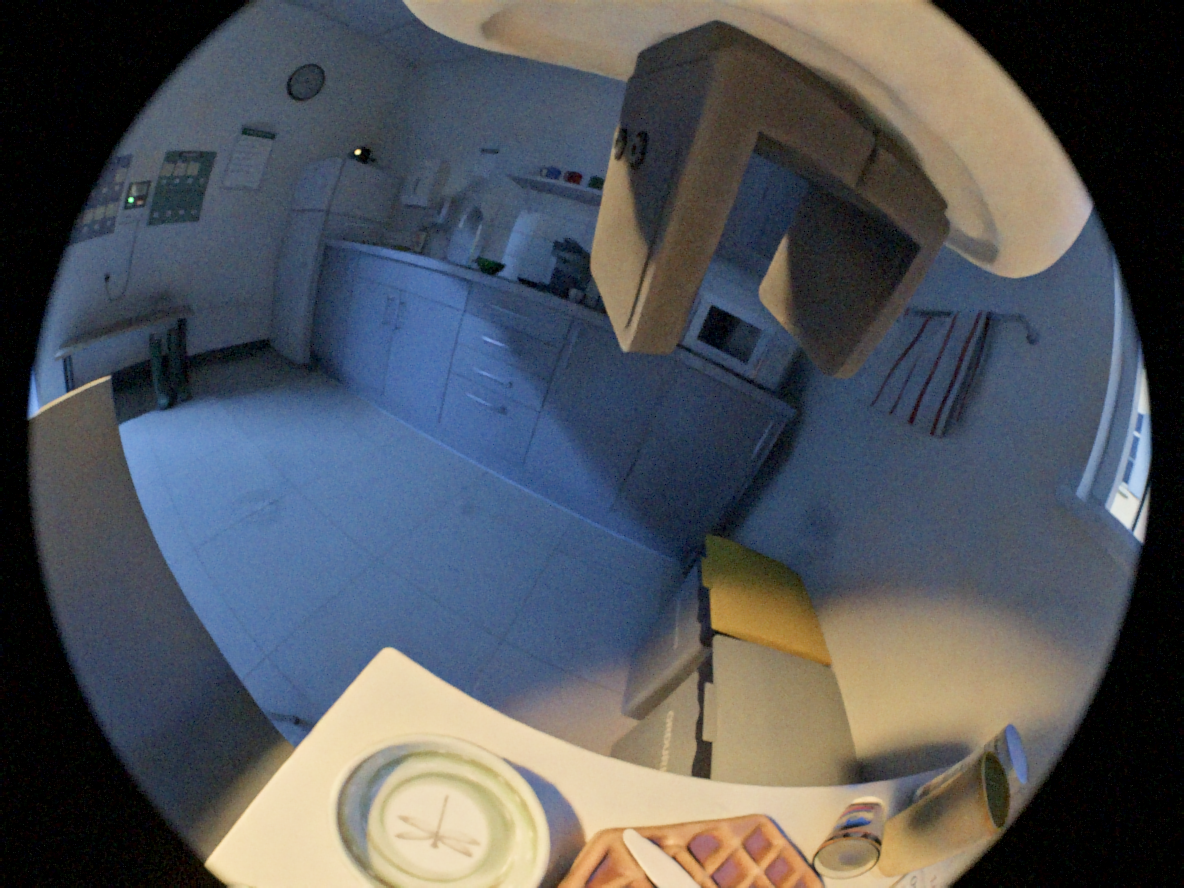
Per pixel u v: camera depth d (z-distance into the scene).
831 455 0.940
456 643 0.813
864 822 0.065
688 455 1.287
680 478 1.328
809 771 0.267
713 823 0.095
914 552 0.458
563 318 1.226
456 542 1.154
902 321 0.624
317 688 0.501
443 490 1.373
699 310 1.241
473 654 0.805
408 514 1.165
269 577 0.653
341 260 1.377
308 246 1.336
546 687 0.797
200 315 1.034
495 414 1.446
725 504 1.314
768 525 1.184
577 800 0.111
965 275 0.405
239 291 1.273
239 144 0.601
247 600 0.551
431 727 0.122
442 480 1.428
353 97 1.077
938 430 0.435
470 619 0.904
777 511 1.163
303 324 1.563
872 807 0.075
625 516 1.454
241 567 0.609
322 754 0.079
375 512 1.093
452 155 1.545
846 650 0.516
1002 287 0.276
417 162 1.481
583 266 1.385
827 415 1.053
